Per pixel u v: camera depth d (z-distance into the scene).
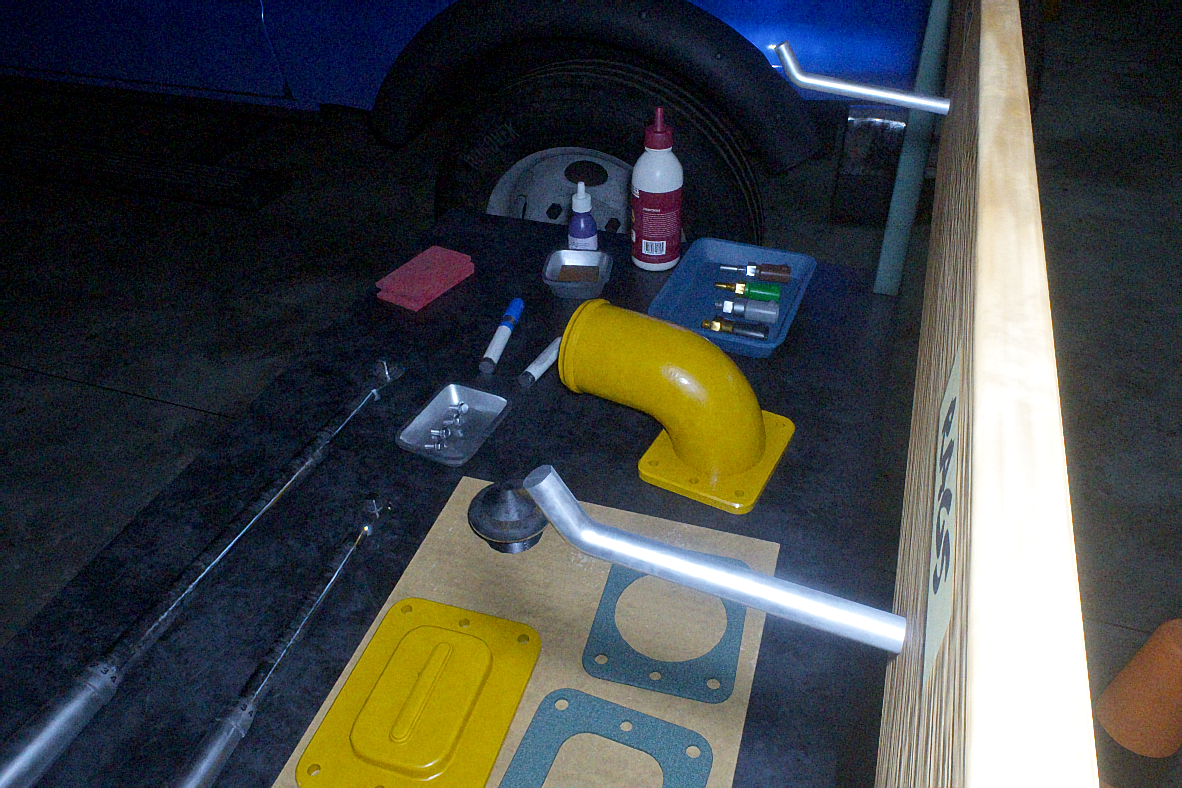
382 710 0.625
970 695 0.109
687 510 0.803
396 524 0.799
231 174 2.376
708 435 0.799
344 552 0.749
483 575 0.745
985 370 0.157
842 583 0.734
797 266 1.105
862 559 0.753
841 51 1.732
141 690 0.670
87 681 0.642
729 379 0.798
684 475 0.822
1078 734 0.102
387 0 1.972
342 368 0.987
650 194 1.066
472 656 0.658
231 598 0.737
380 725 0.615
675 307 1.061
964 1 0.476
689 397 0.789
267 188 2.309
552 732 0.627
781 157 1.796
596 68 1.950
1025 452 0.139
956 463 0.159
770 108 1.756
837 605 0.190
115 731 0.644
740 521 0.791
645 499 0.816
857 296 1.078
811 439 0.875
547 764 0.609
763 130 1.775
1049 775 0.098
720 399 0.791
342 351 1.013
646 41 1.746
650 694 0.653
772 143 1.785
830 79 0.434
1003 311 0.170
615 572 0.740
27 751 0.600
